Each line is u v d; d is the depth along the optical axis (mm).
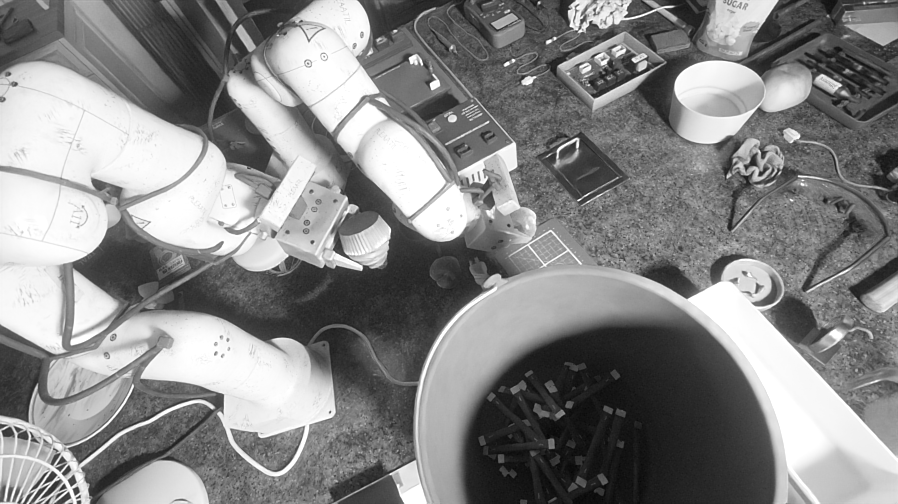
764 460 322
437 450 395
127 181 388
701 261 667
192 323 449
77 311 438
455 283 715
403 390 655
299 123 741
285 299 773
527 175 807
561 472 531
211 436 676
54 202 304
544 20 1016
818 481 510
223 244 508
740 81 758
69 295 391
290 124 724
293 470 628
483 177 786
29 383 787
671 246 688
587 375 581
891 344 566
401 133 463
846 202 670
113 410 710
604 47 911
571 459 549
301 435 651
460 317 409
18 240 292
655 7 951
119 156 362
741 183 719
